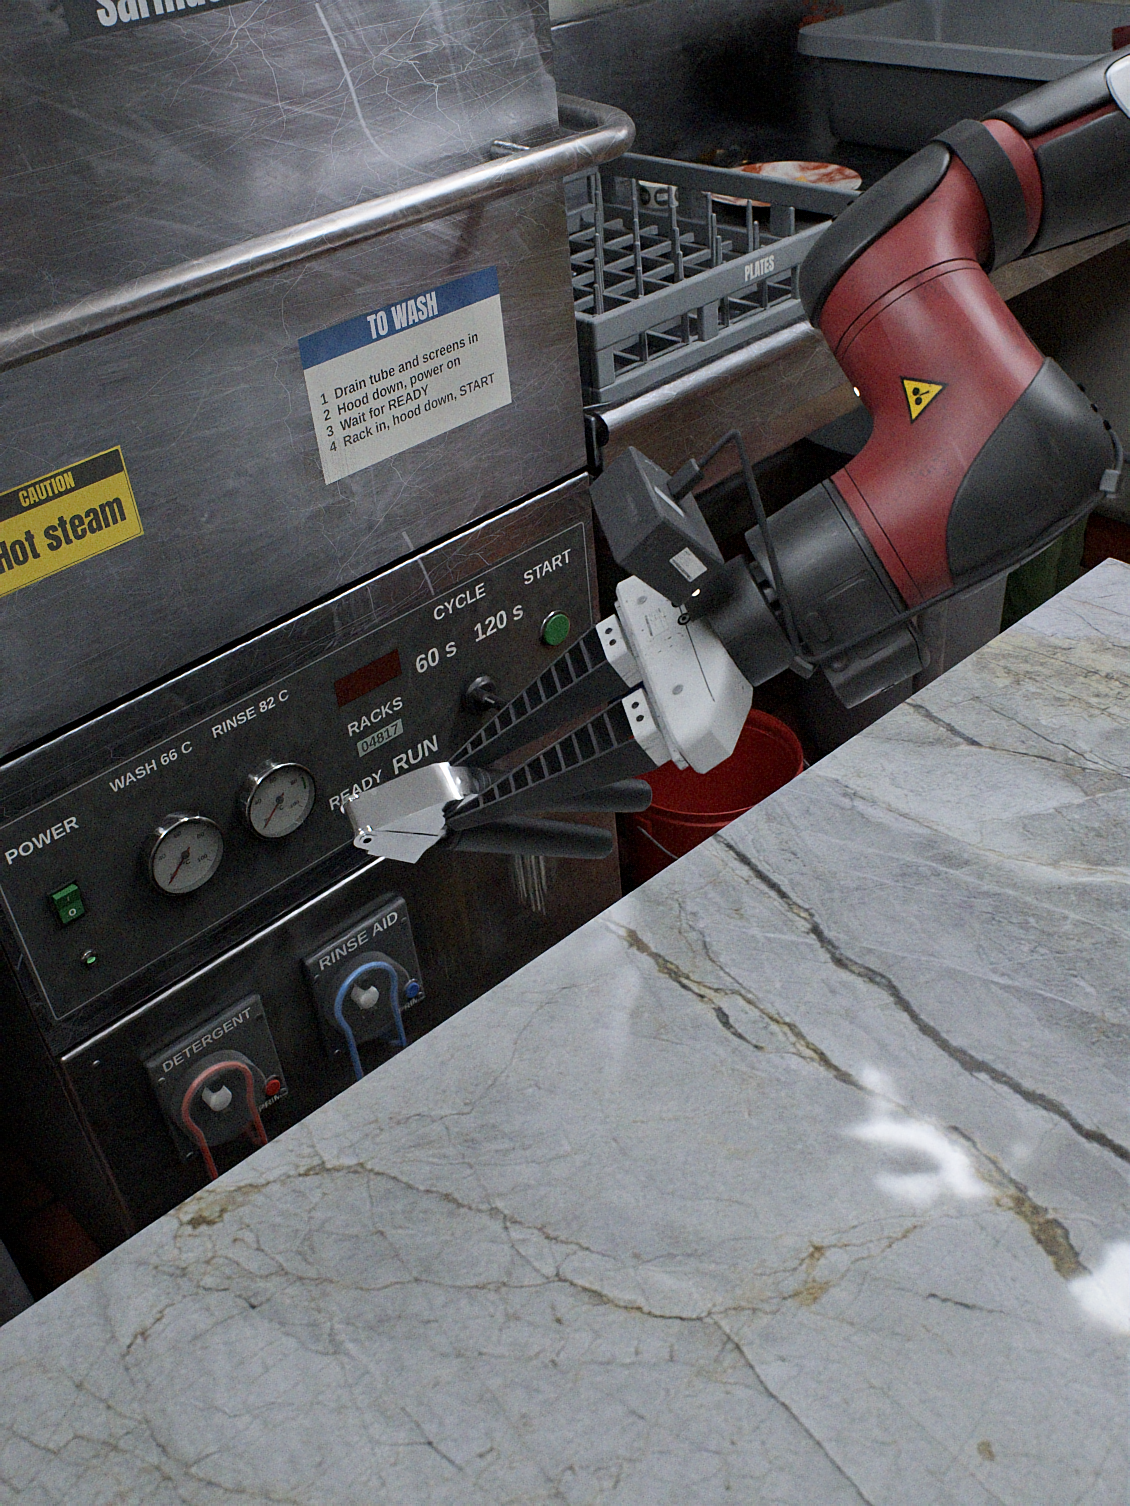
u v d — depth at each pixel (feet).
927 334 2.289
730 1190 2.759
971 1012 3.067
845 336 2.386
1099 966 3.138
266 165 3.300
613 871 5.356
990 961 3.182
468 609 4.316
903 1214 2.679
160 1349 2.584
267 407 3.559
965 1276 2.561
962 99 6.702
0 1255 4.164
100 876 3.755
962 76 6.630
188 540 3.550
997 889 3.365
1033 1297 2.514
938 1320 2.497
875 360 2.347
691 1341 2.510
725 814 6.203
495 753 2.656
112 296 2.939
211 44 3.094
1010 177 2.349
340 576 3.929
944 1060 2.968
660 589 2.271
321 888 4.343
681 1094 2.960
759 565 2.366
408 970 4.697
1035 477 2.236
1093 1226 2.618
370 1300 2.632
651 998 3.185
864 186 6.725
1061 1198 2.673
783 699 8.365
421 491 4.012
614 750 2.427
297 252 3.182
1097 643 4.157
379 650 4.132
